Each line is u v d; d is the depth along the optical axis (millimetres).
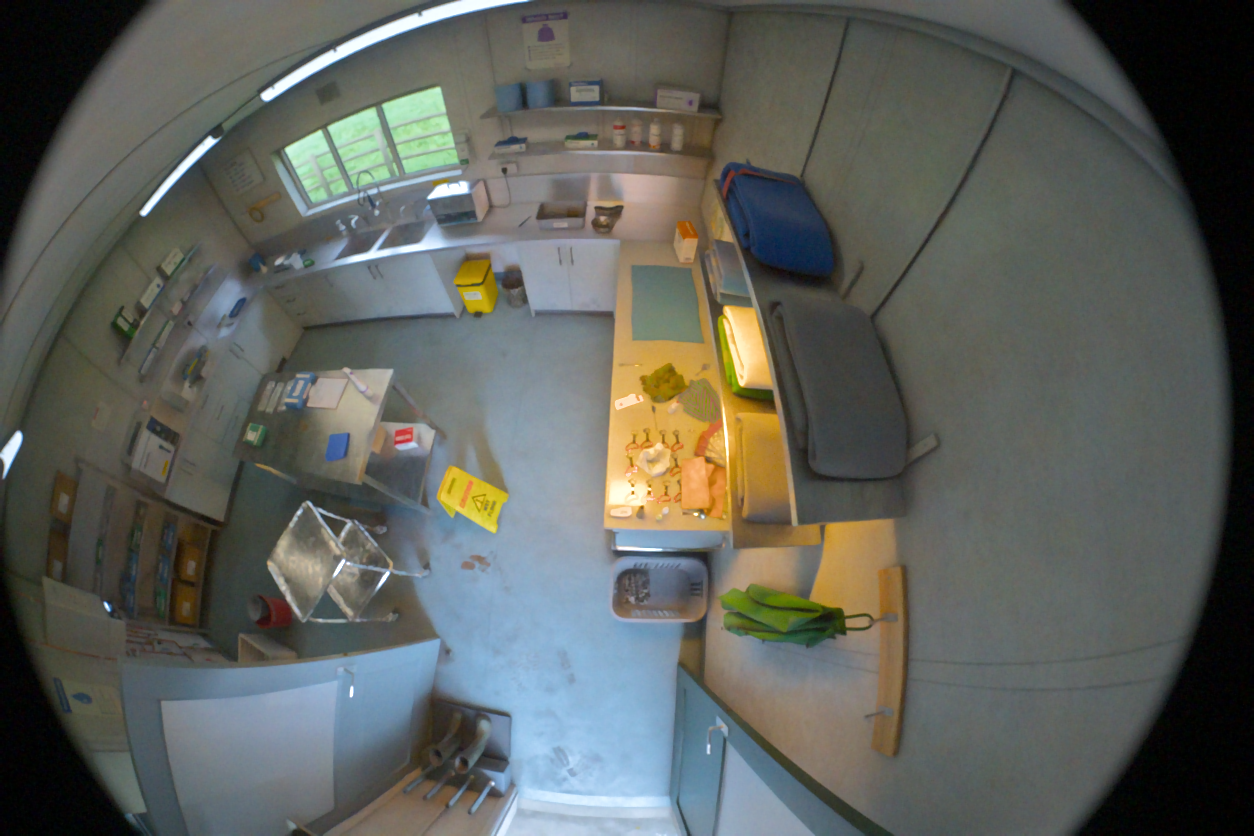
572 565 2193
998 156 211
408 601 2035
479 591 2098
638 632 1992
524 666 1880
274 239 2485
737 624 1036
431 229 2485
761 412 1045
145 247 988
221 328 2167
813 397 564
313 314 2976
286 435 1624
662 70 1544
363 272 2541
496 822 1015
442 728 1604
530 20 1202
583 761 1572
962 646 312
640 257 2210
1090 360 146
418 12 536
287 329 2966
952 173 332
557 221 2296
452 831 845
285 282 2484
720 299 1218
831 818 284
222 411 2125
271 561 1276
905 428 541
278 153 1701
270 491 2341
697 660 1894
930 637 396
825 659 718
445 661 1862
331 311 2965
